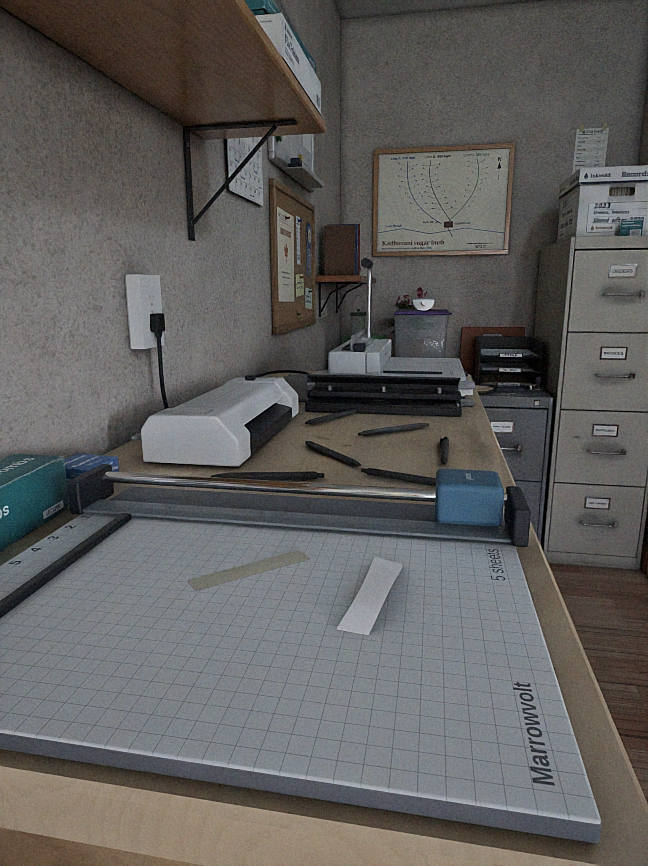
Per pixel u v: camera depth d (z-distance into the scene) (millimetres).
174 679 339
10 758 302
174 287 1118
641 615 2086
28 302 717
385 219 2950
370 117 2865
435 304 3004
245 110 1027
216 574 463
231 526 558
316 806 273
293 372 1699
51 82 744
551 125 2726
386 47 2783
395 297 3034
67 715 311
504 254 2889
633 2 2562
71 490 582
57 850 367
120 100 905
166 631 387
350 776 271
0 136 661
